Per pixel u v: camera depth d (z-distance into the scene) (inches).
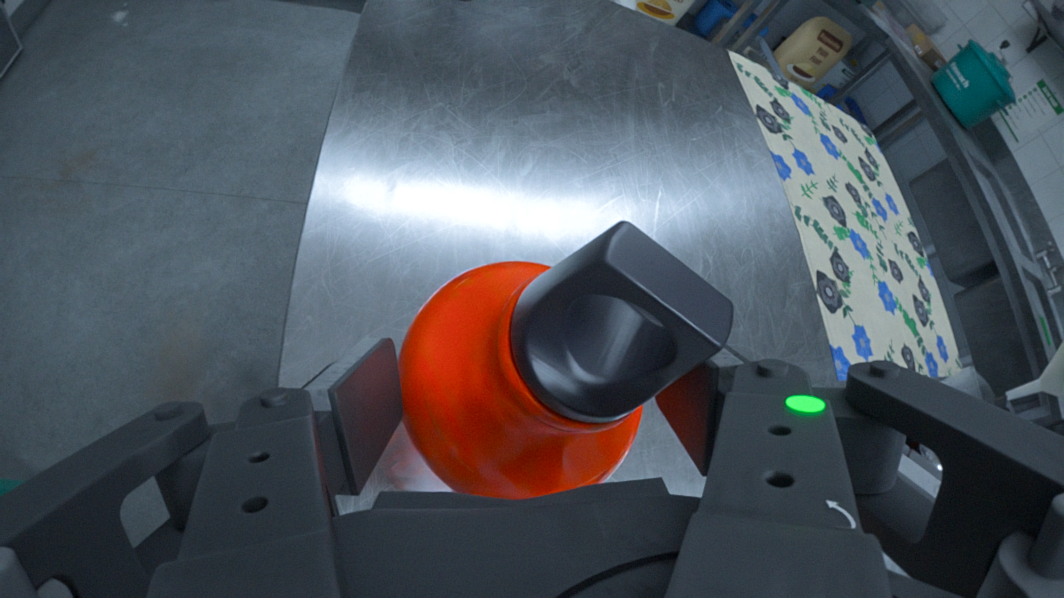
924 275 26.94
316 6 61.83
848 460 2.39
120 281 38.26
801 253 20.98
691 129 21.30
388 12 17.15
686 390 3.50
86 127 41.47
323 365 11.33
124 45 47.03
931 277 27.30
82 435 31.80
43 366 31.97
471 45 18.00
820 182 24.79
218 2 55.51
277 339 43.10
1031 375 42.98
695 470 14.14
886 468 2.32
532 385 3.52
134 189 41.94
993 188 60.72
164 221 42.31
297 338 11.32
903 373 2.37
